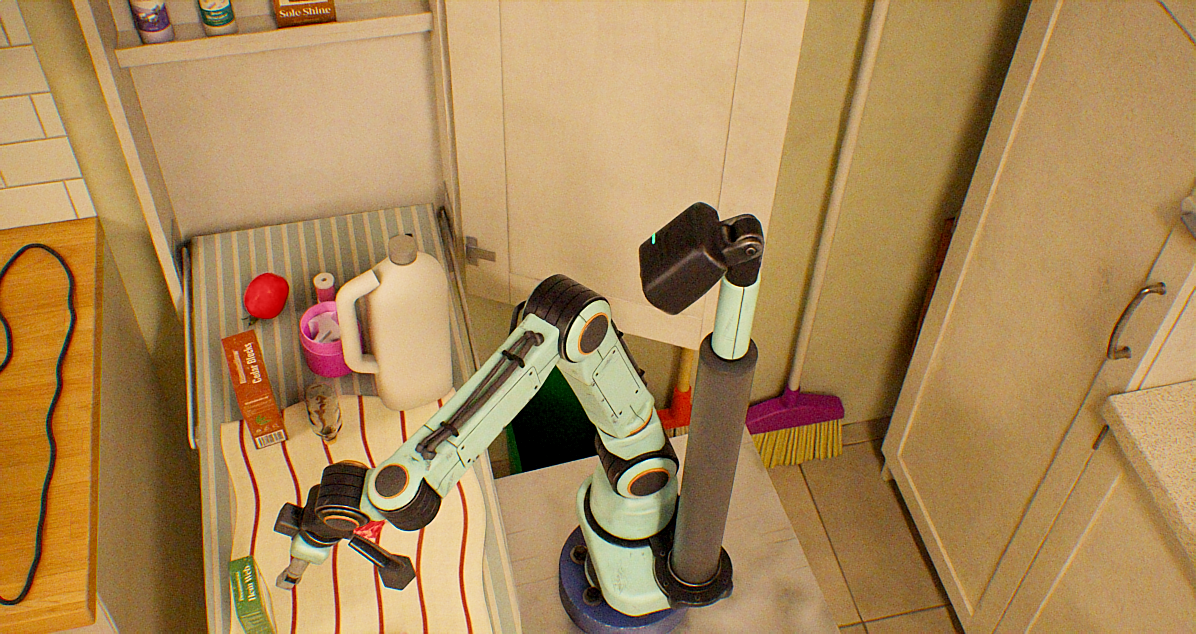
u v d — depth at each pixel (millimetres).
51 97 1716
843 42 1981
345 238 1877
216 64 1733
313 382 1702
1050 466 1970
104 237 1914
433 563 1528
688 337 1884
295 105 1814
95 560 1547
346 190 1955
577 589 1573
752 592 1627
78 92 1729
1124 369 1731
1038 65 1834
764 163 1598
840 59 2006
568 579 1582
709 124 1582
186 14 1665
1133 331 1697
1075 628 1988
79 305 1773
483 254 1881
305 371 1714
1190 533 1595
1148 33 1579
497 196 1784
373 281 1505
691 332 1874
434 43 1731
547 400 2431
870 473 2730
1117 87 1660
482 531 1558
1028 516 2064
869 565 2584
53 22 1643
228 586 1502
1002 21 2026
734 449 1225
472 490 1596
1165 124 1575
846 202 2263
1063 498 1946
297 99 1807
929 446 2423
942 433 2356
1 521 1546
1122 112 1658
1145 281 1666
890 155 2198
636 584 1424
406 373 1615
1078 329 1844
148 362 2110
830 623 1602
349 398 1685
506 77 1624
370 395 1690
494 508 1582
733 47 1488
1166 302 1616
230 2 1625
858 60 2017
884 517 2659
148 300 2047
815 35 1958
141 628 1739
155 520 1956
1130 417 1705
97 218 1886
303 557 1182
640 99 1586
